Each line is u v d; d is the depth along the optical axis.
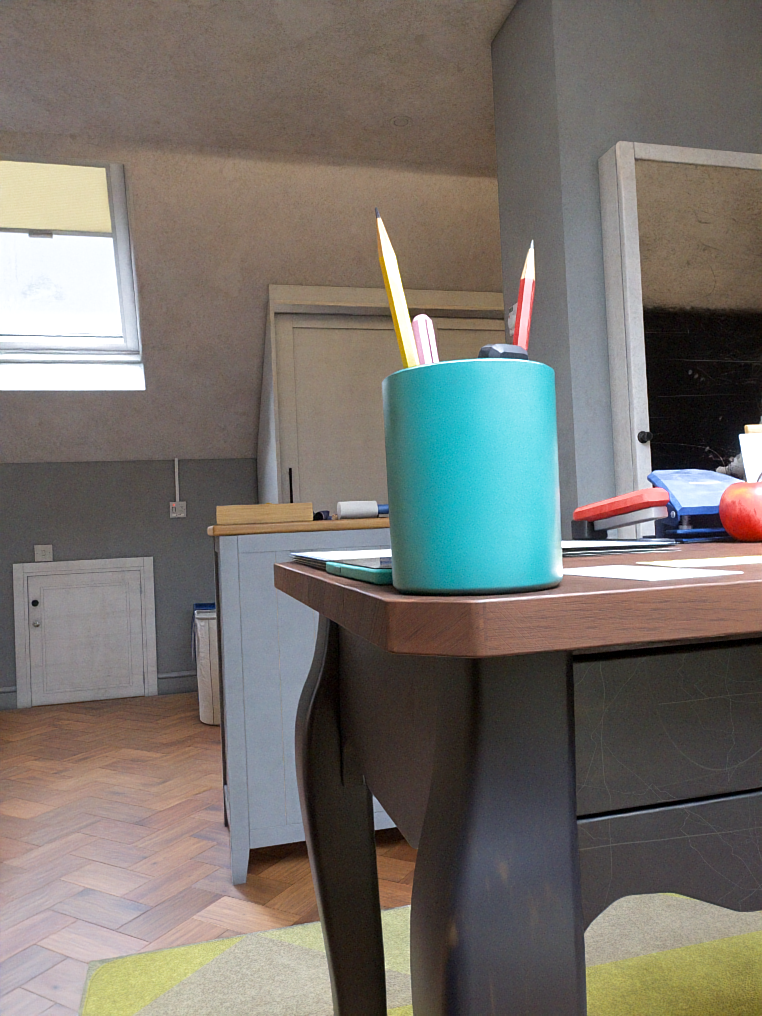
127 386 3.826
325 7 2.211
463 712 0.361
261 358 3.821
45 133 2.824
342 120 2.829
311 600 0.534
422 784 0.466
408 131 2.929
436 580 0.333
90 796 2.579
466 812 0.347
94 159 2.928
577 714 0.376
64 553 4.087
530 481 0.334
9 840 2.229
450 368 0.330
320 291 3.556
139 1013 1.381
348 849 0.716
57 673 4.043
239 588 1.916
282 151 3.040
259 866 1.980
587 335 2.013
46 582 4.046
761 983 1.386
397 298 0.347
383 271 0.348
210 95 2.629
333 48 2.402
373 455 3.643
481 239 3.533
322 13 2.236
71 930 1.699
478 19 2.295
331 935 0.709
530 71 2.157
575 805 0.358
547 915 0.336
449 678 0.382
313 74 2.534
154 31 2.282
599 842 0.378
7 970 1.551
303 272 3.487
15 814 2.440
